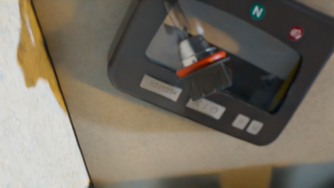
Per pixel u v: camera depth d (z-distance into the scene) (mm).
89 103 248
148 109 240
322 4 163
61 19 210
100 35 212
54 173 225
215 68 146
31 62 205
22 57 193
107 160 279
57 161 232
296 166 240
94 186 302
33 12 212
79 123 261
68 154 254
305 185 250
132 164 276
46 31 218
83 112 254
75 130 267
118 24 205
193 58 150
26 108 193
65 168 245
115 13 200
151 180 283
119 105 243
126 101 240
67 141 255
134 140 260
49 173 217
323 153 225
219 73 146
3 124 167
